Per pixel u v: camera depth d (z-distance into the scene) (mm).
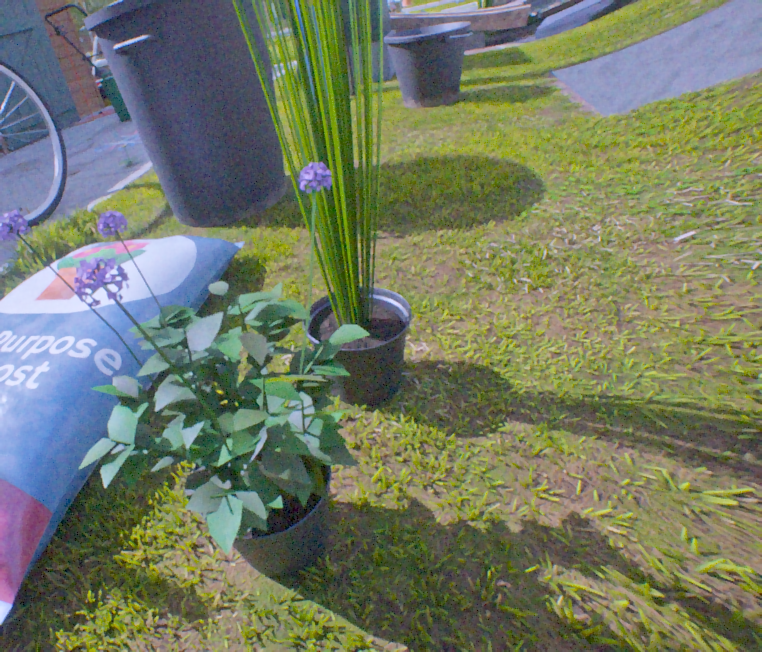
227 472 364
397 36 1681
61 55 4377
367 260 500
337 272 505
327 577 403
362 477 486
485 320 638
